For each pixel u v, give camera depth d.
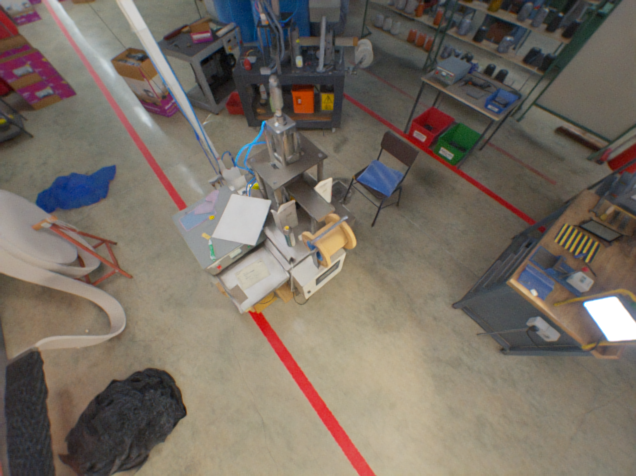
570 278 1.425
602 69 2.517
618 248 1.561
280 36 2.324
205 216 1.556
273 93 0.997
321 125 3.130
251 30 4.392
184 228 1.515
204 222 1.539
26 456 1.057
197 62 2.902
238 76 2.597
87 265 2.171
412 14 3.739
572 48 3.630
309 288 1.682
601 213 1.691
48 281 1.679
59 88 3.675
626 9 2.186
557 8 4.659
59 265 1.693
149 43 1.159
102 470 1.360
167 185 2.905
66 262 1.780
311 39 2.484
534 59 2.100
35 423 1.124
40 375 1.254
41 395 1.199
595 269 1.494
